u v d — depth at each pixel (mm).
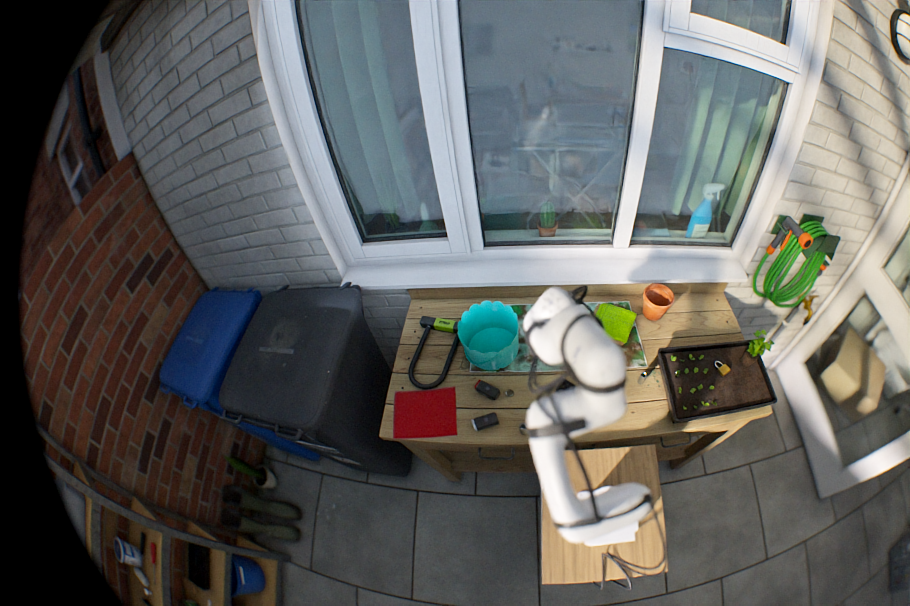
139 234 624
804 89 631
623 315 1102
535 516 1336
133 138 442
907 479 969
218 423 1081
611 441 849
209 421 1013
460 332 973
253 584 680
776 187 893
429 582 1070
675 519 1275
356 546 1145
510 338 1067
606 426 864
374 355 1155
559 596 1048
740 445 1504
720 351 966
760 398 837
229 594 474
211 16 317
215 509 841
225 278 1088
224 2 306
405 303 1245
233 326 891
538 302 697
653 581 1062
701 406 841
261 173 760
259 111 605
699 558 1108
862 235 972
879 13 281
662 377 948
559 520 447
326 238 1005
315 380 768
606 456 772
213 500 855
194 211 792
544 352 602
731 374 905
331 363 820
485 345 1049
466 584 1082
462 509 1351
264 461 1369
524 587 1083
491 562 1169
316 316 915
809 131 685
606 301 1179
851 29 386
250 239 944
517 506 1372
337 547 1119
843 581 711
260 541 1010
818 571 841
